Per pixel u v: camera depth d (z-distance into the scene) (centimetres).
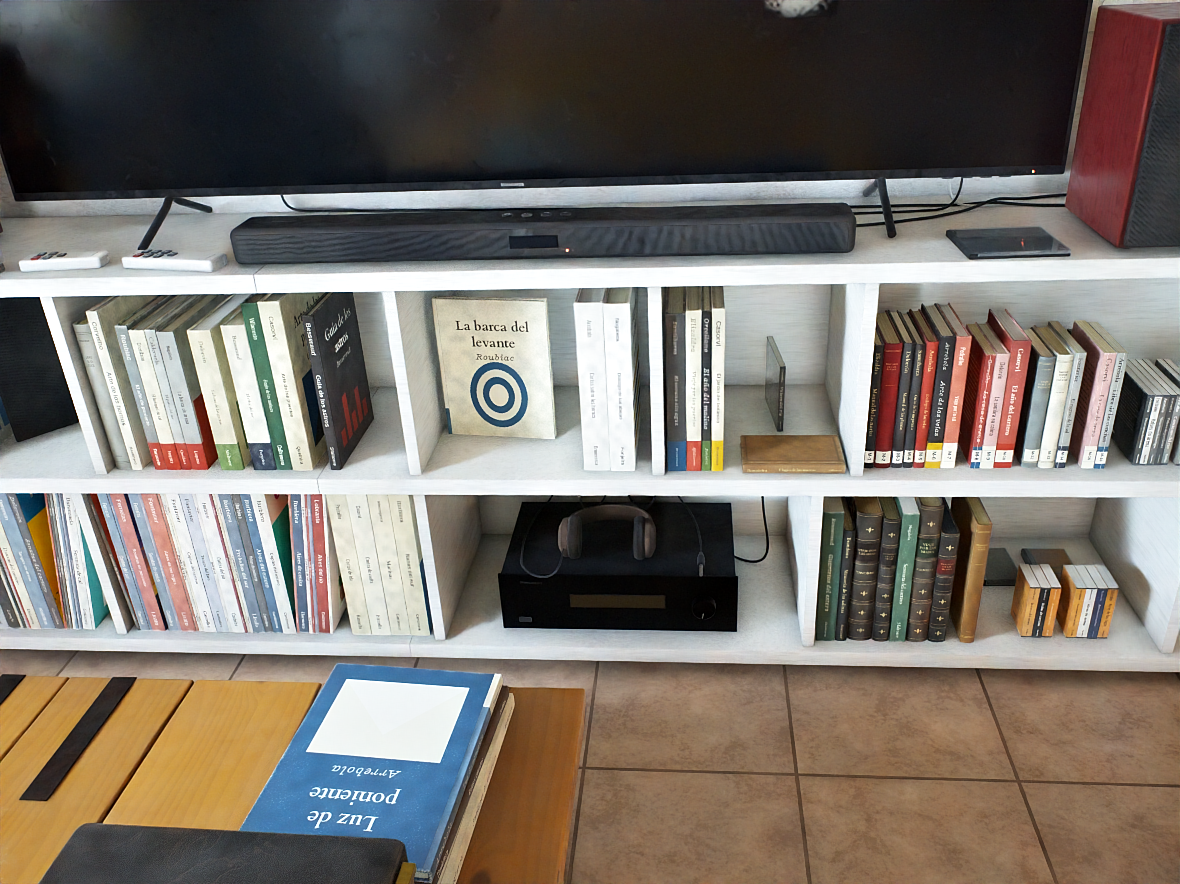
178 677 186.5
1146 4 146.7
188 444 171.9
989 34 151.0
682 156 163.2
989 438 159.5
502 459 172.3
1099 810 149.6
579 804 155.2
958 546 178.4
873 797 153.8
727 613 179.6
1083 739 162.4
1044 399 155.8
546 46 157.1
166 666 189.5
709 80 157.4
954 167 160.4
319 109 164.7
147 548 182.4
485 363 173.7
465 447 176.9
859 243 152.8
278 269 154.7
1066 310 182.9
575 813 153.7
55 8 160.8
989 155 159.1
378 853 77.3
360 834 94.9
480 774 105.5
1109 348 152.9
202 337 161.9
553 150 164.5
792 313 187.6
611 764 162.3
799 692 175.2
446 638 185.1
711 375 157.7
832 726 167.6
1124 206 140.2
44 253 161.3
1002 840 145.6
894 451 162.1
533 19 155.5
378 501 173.3
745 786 156.9
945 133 158.1
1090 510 201.5
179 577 184.7
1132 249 144.1
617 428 163.1
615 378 159.0
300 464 171.5
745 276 146.3
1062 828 147.0
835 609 176.2
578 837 149.6
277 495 180.1
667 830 150.0
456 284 150.7
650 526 179.1
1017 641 177.0
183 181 172.3
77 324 163.2
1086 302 181.9
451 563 189.2
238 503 175.9
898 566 171.1
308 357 170.1
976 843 145.4
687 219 146.9
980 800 152.3
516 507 212.8
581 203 183.8
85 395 167.9
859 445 159.1
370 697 111.9
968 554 171.8
